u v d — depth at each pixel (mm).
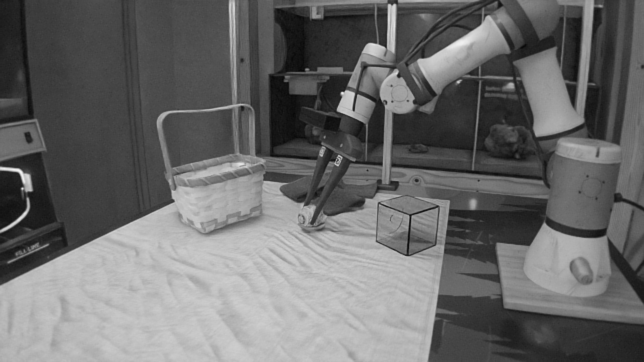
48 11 1669
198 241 721
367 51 706
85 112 1964
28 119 841
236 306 521
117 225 789
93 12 1919
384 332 469
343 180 1129
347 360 421
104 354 414
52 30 1708
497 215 855
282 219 832
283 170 1773
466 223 812
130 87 2214
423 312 508
